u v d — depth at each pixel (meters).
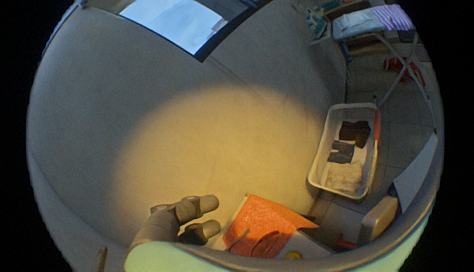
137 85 0.333
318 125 0.774
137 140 0.351
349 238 0.472
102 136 0.286
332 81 0.886
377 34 0.231
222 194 0.501
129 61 0.303
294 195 0.718
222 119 0.478
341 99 0.995
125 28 0.258
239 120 0.509
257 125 0.547
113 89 0.291
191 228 0.100
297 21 0.664
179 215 0.087
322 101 0.791
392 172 0.416
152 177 0.379
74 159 0.212
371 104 0.471
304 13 0.722
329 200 0.806
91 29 0.153
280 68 0.589
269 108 0.570
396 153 0.427
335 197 0.775
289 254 0.228
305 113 0.695
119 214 0.309
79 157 0.228
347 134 0.677
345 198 0.696
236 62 0.483
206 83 0.440
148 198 0.372
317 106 0.758
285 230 0.295
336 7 0.644
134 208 0.344
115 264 0.163
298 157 0.692
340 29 0.392
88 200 0.236
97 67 0.237
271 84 0.567
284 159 0.638
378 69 0.712
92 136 0.263
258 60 0.528
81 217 0.192
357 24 0.278
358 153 0.572
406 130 0.361
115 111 0.305
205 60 0.428
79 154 0.229
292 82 0.632
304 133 0.701
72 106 0.195
